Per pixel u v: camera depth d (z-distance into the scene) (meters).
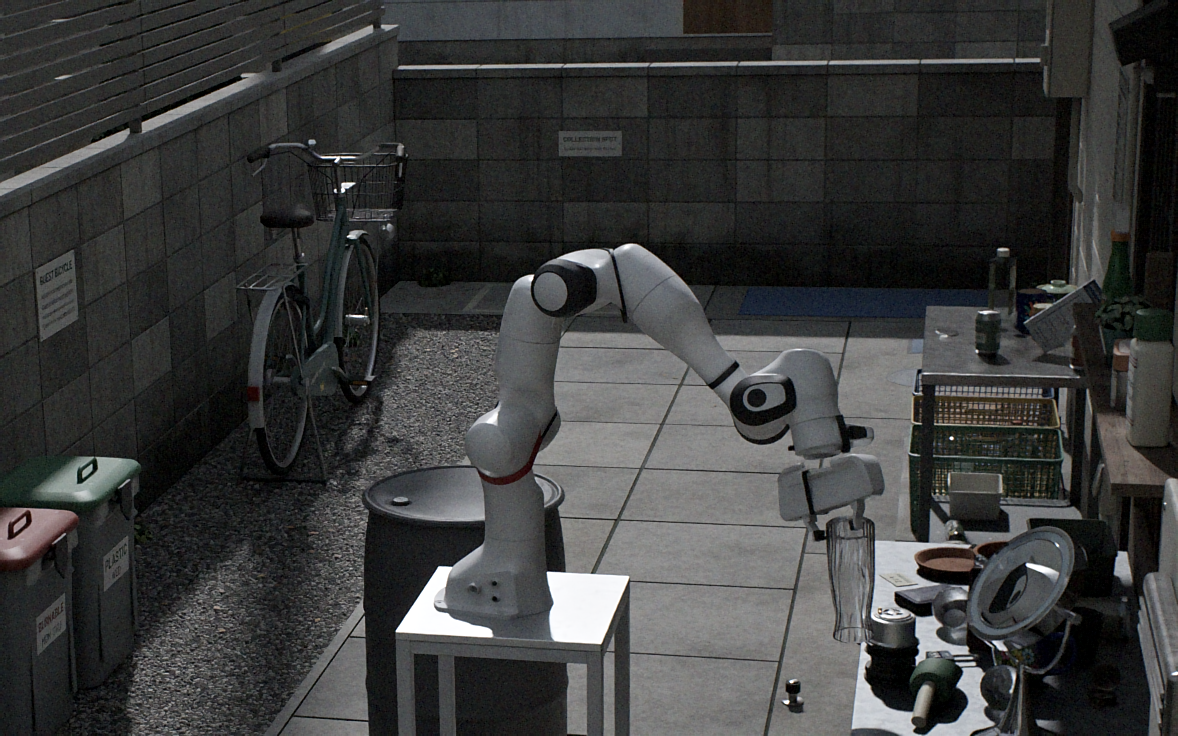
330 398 9.257
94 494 6.140
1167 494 2.009
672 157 10.913
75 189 7.158
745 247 10.934
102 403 7.458
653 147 10.925
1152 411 3.430
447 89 11.120
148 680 6.347
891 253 10.755
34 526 5.858
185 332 8.248
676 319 3.946
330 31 10.135
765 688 6.088
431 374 9.575
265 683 6.288
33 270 6.860
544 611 4.291
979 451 7.775
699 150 10.869
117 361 7.580
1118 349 3.667
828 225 10.800
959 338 6.373
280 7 9.380
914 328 9.982
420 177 11.276
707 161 10.873
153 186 7.859
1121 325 3.854
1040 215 10.525
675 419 8.720
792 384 3.872
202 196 8.381
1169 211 4.825
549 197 11.128
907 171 10.633
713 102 10.790
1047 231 10.536
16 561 5.648
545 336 4.128
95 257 7.347
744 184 10.854
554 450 8.379
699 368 4.028
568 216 11.127
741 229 10.916
